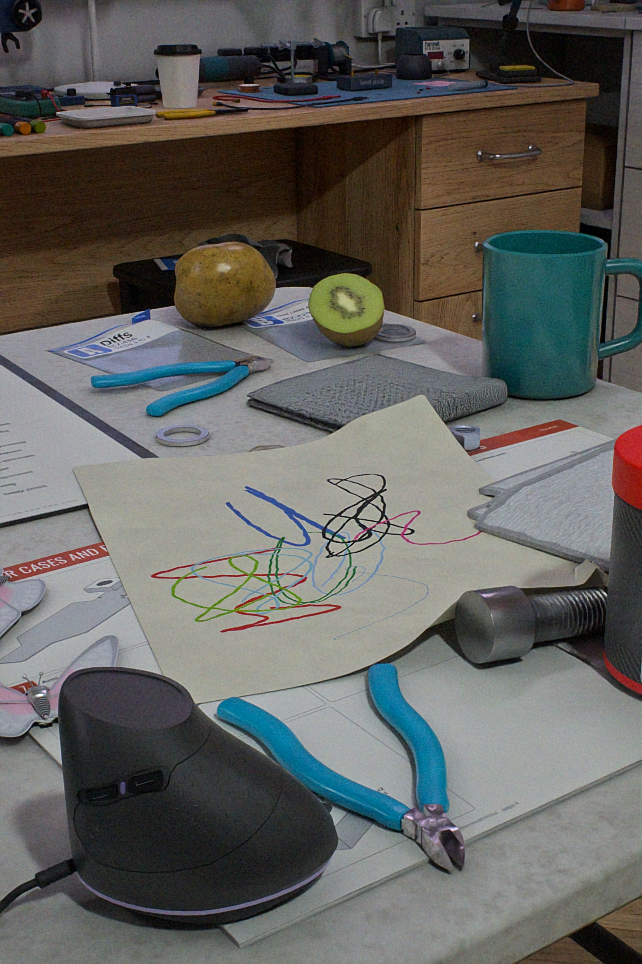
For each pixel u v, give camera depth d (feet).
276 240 9.264
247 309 3.558
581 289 2.953
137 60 9.269
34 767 1.732
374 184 8.871
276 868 1.418
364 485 2.559
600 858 1.553
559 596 1.971
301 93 8.463
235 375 3.156
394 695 1.821
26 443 2.788
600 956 2.781
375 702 1.824
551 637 1.969
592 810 1.637
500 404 3.020
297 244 9.142
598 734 1.776
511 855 1.559
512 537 2.312
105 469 2.645
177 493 2.539
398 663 1.952
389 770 1.705
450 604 2.112
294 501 2.492
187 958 1.409
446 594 2.143
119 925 1.456
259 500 2.504
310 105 7.966
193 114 7.551
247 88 8.630
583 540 2.258
